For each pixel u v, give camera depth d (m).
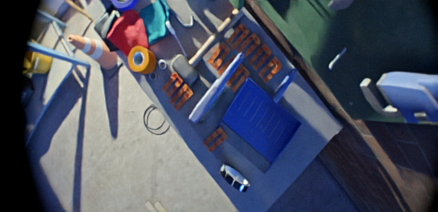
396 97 0.275
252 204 0.711
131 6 0.727
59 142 1.697
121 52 0.732
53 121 1.704
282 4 0.494
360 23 0.321
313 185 1.676
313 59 0.555
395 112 0.306
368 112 0.485
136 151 1.692
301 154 0.716
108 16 0.727
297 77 0.725
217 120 0.722
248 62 0.728
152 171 1.686
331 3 0.282
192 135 0.720
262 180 0.714
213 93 0.663
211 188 1.680
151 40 0.720
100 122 1.702
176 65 0.671
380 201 0.966
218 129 0.710
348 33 0.364
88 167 1.689
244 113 0.718
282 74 0.726
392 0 0.239
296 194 1.675
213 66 0.727
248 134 0.715
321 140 0.718
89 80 1.715
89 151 1.694
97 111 1.705
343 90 0.526
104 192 1.681
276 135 0.715
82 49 1.341
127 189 1.682
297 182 1.678
